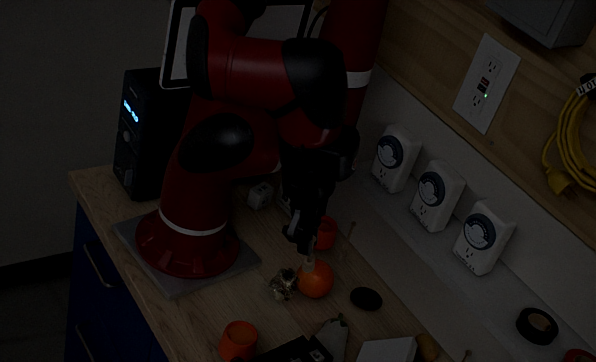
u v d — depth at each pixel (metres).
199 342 1.304
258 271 1.485
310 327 1.399
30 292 2.435
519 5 1.044
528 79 1.152
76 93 2.105
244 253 1.495
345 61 1.223
